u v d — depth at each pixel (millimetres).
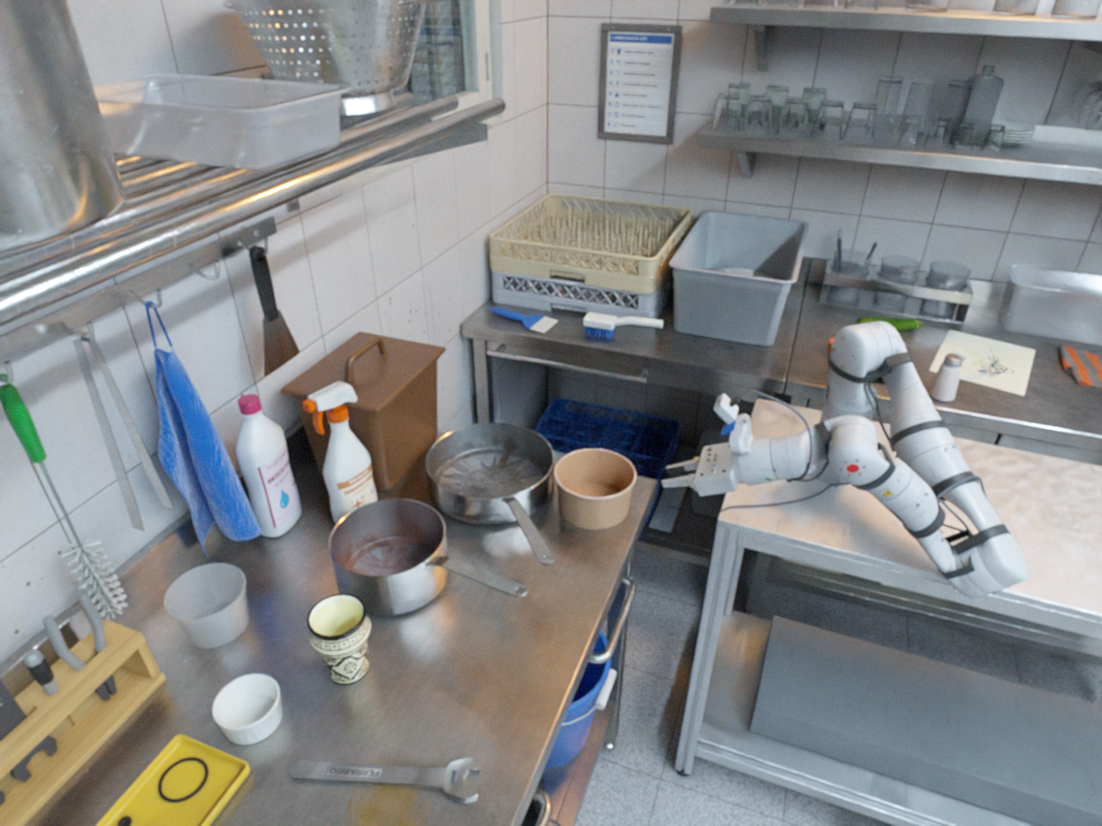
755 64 2046
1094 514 1357
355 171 812
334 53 928
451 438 1446
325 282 1430
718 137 1898
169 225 597
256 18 909
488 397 2169
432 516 1214
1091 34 1512
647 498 1376
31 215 522
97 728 945
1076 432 1570
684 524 2316
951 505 1381
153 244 579
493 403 2216
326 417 1318
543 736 954
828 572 2134
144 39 955
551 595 1167
